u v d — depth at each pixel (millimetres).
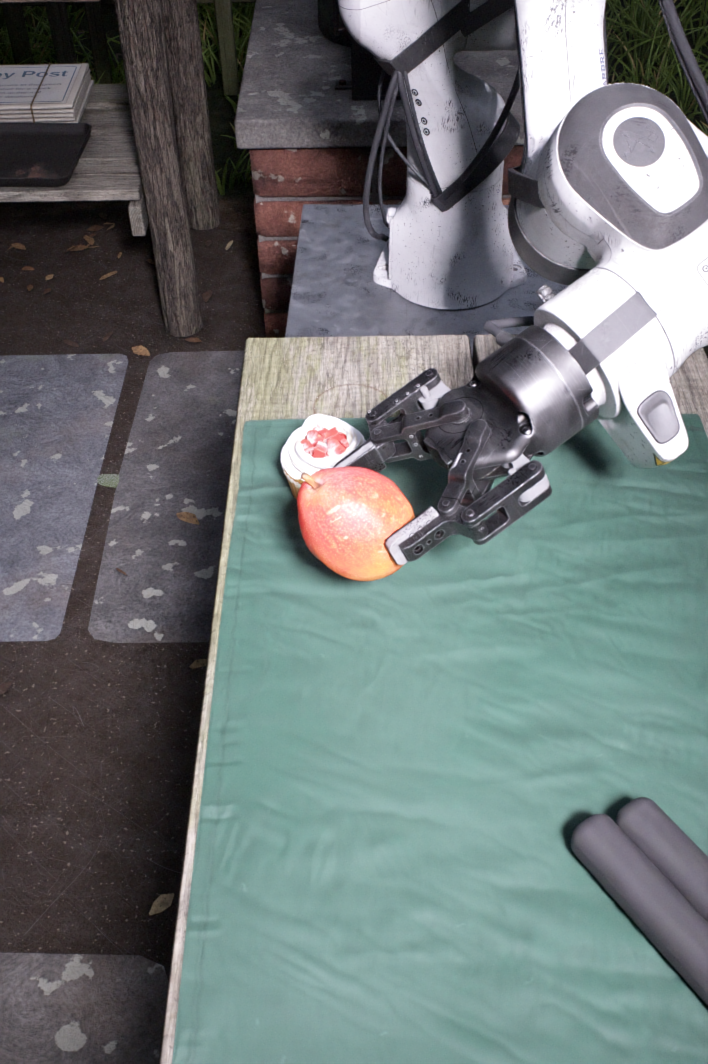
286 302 2077
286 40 2075
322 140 1845
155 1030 1199
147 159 1918
